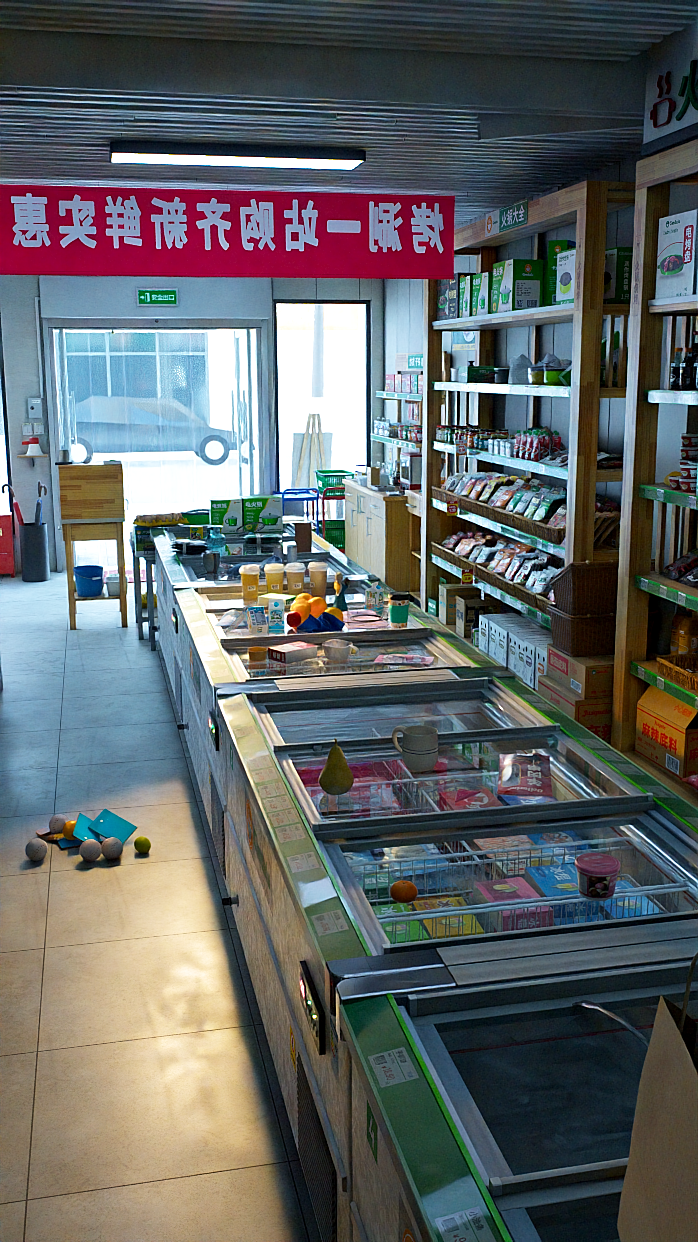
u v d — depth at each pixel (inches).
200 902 161.41
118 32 170.11
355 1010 73.69
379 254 273.23
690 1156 45.83
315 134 206.91
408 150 223.44
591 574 211.76
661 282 187.44
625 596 202.53
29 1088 119.91
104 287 397.52
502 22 167.14
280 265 268.97
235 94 177.78
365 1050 69.46
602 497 244.49
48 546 423.14
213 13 161.86
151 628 304.07
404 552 362.98
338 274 272.20
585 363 216.29
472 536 314.13
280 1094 118.69
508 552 278.48
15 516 418.49
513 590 261.85
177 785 206.70
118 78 173.85
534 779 111.84
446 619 309.94
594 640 214.66
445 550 309.05
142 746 228.13
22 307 404.41
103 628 331.84
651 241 189.48
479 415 319.01
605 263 223.78
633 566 200.83
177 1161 108.75
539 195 280.82
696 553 198.39
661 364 210.93
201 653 166.32
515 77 186.13
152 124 197.77
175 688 239.29
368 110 188.96
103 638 319.55
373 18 164.49
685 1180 45.91
